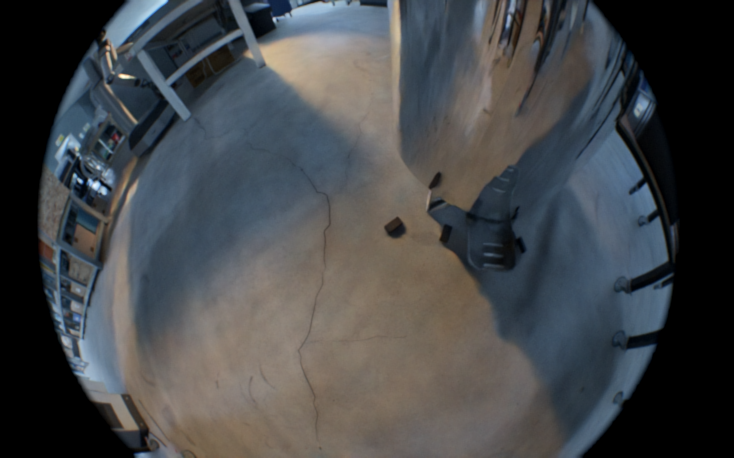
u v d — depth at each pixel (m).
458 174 0.281
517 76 0.110
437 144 0.269
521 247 0.381
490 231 0.333
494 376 0.289
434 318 0.370
